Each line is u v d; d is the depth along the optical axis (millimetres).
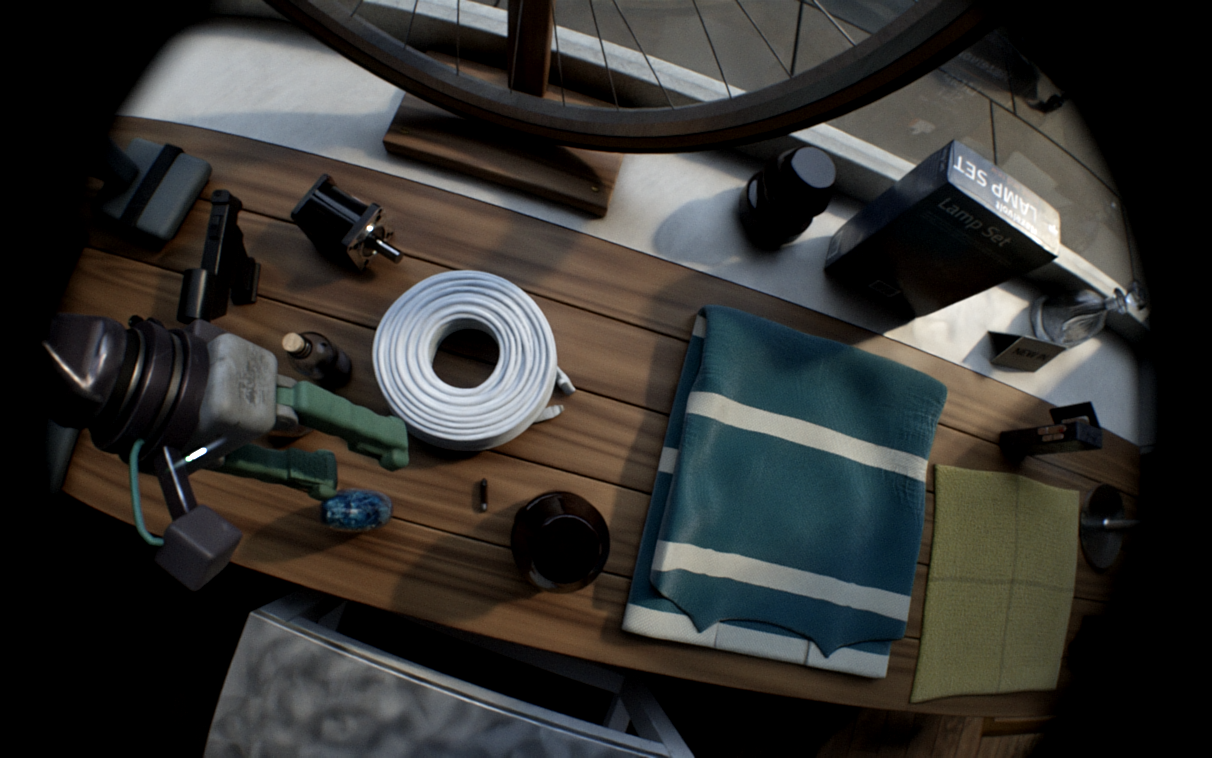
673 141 469
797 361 535
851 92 358
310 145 512
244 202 489
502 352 457
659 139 473
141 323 205
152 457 197
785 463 518
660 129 463
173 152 451
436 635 951
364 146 522
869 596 507
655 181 571
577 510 400
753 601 499
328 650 490
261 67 518
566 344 520
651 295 545
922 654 523
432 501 473
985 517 567
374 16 509
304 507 453
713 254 567
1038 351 584
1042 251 409
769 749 1015
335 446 467
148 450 194
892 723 1068
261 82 515
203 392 206
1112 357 664
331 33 421
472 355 503
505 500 484
